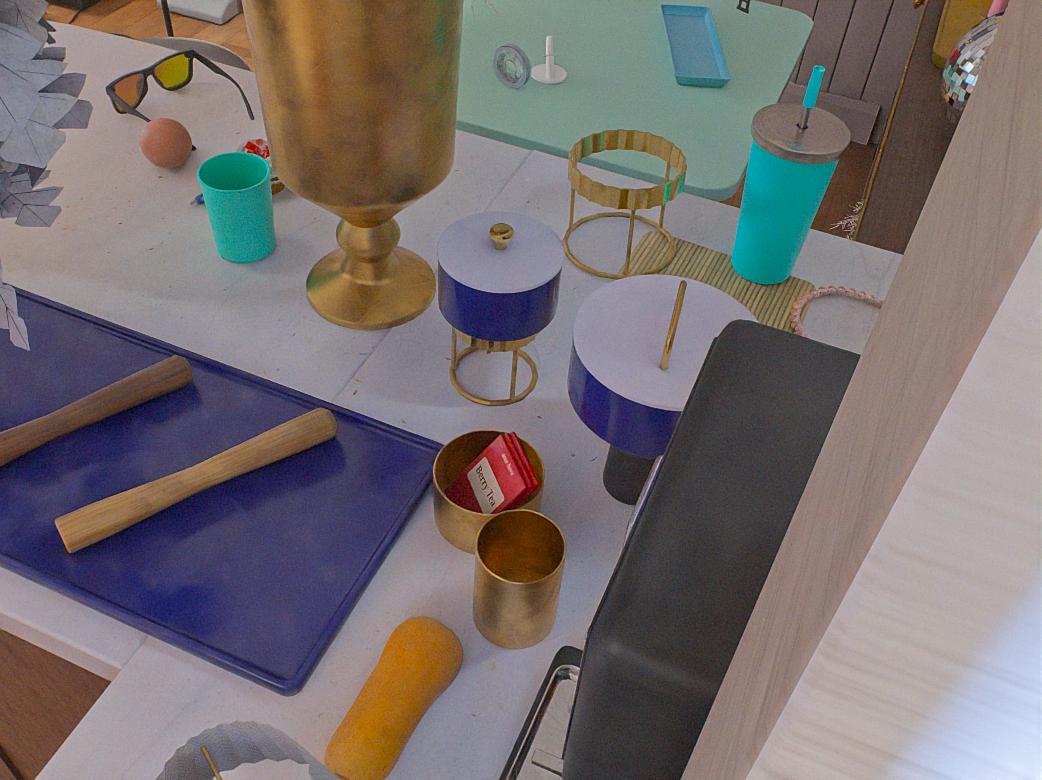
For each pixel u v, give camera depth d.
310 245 1.120
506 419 0.951
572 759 0.401
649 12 1.758
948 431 0.085
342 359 0.994
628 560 0.366
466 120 1.463
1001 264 0.076
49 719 1.075
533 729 0.687
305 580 0.802
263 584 0.797
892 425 0.106
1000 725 0.107
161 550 0.813
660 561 0.362
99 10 3.769
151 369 0.916
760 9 1.796
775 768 0.131
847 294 1.108
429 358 1.003
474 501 0.846
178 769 0.504
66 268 1.066
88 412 0.884
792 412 0.419
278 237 1.126
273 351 0.996
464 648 0.777
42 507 0.836
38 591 0.788
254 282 1.069
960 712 0.108
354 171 0.866
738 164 1.424
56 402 0.920
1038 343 0.075
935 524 0.092
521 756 0.673
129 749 0.703
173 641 0.750
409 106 0.837
